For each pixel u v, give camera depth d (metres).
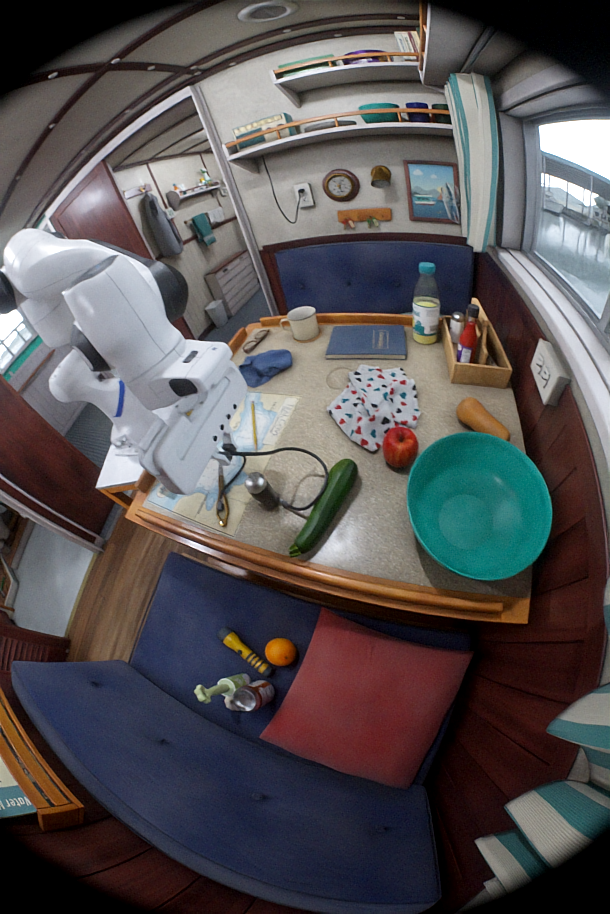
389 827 0.172
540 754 0.119
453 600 0.338
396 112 0.344
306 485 0.540
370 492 0.501
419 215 0.802
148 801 0.152
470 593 0.361
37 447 1.072
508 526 0.380
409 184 0.687
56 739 0.181
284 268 1.156
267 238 1.103
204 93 0.371
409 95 0.313
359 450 0.556
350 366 0.705
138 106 0.326
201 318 2.510
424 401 0.588
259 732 0.473
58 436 1.197
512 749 0.176
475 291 0.941
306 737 0.379
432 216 0.783
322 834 0.160
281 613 0.650
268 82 0.343
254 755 0.391
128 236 1.103
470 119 0.202
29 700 0.221
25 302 0.342
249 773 0.320
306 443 0.596
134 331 0.217
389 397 0.595
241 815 0.189
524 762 0.133
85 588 1.328
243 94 0.400
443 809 0.192
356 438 0.550
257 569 0.468
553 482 0.359
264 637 0.618
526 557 0.301
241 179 0.824
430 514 0.434
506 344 0.629
